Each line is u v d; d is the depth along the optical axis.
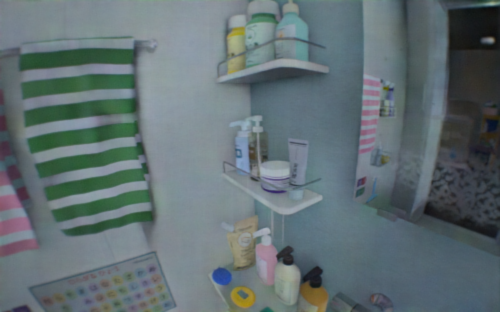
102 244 0.461
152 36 0.432
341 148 0.411
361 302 0.424
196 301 0.704
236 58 0.502
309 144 0.484
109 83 0.360
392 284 0.352
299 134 0.505
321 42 0.391
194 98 0.545
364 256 0.404
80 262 0.426
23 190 0.306
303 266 0.592
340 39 0.354
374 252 0.382
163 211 0.561
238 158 0.611
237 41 0.488
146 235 0.540
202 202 0.636
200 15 0.488
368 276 0.401
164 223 0.570
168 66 0.479
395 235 0.339
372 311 0.343
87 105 0.336
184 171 0.577
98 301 0.466
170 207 0.572
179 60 0.492
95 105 0.344
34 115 0.275
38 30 0.267
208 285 0.724
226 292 0.626
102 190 0.393
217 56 0.553
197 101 0.553
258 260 0.650
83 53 0.308
